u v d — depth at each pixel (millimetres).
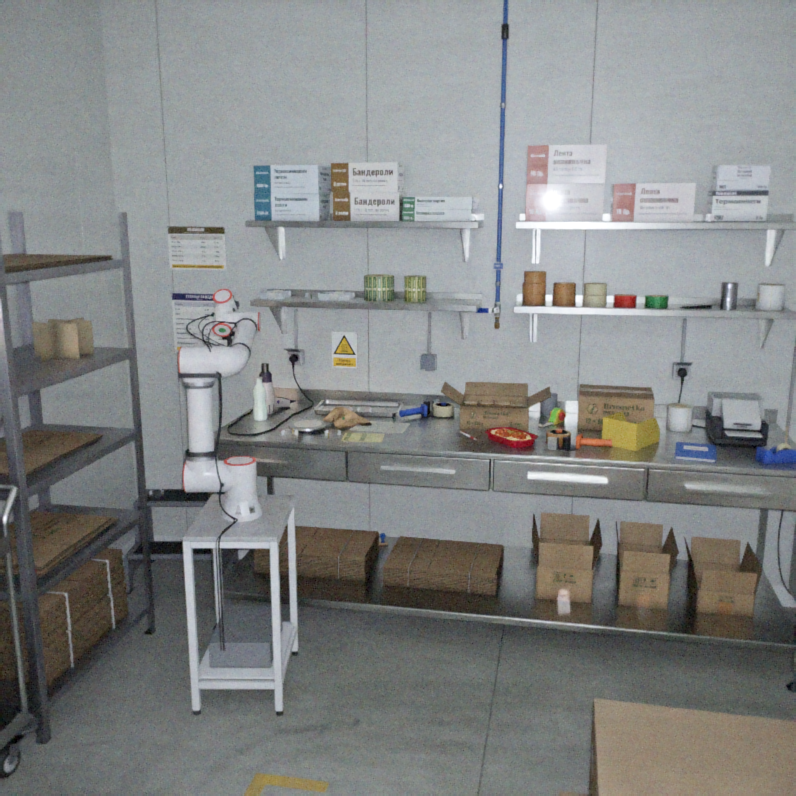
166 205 4137
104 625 3397
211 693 3253
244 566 3931
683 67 3560
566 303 3678
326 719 3089
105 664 3459
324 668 3426
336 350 4125
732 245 3674
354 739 2975
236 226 4091
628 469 3219
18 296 3464
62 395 3817
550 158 3512
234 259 4129
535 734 3004
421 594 3650
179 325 4258
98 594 3366
